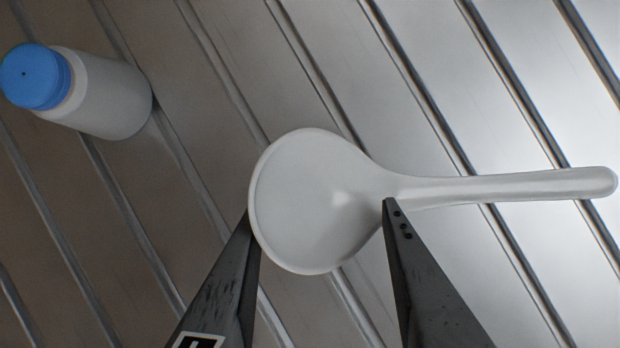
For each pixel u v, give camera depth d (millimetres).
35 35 429
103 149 410
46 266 416
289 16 394
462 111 380
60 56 311
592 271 371
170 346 146
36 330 429
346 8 389
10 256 420
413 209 226
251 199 186
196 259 403
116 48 410
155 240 406
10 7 419
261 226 195
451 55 381
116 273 410
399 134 385
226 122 399
